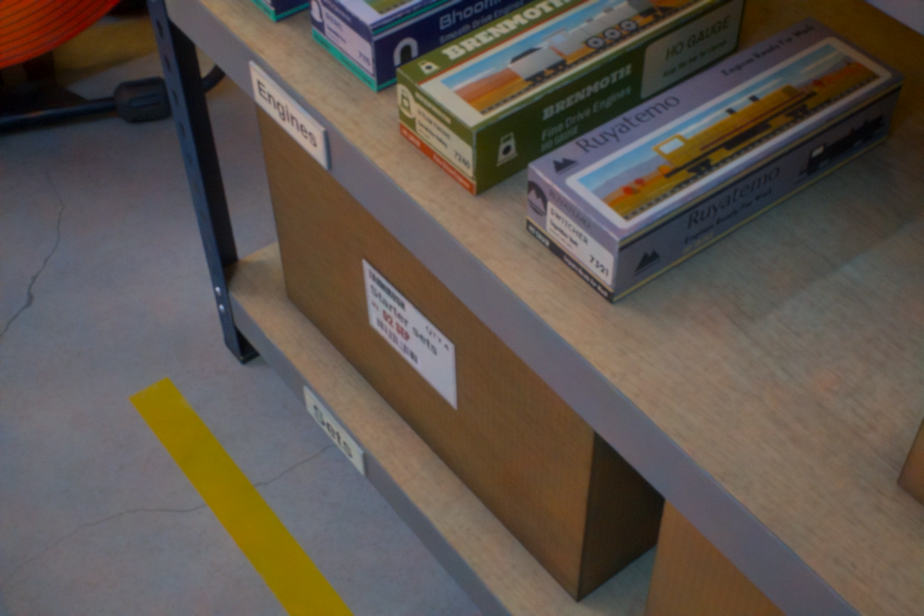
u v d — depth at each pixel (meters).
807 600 0.703
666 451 0.755
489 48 0.897
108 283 1.555
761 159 0.818
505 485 1.124
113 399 1.437
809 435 0.745
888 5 0.465
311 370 1.303
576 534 1.052
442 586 1.273
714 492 0.731
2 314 1.525
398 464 1.225
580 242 0.809
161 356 1.477
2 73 1.830
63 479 1.367
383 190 0.914
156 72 1.824
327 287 1.253
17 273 1.569
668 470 0.764
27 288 1.552
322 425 1.307
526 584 1.137
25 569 1.296
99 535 1.320
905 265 0.832
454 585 1.274
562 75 0.876
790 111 0.846
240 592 1.274
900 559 0.690
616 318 0.807
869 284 0.822
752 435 0.746
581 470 0.987
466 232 0.860
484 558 1.155
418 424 1.228
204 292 1.542
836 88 0.861
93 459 1.384
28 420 1.420
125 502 1.346
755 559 0.729
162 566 1.295
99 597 1.273
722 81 0.868
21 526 1.330
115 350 1.485
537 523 1.107
